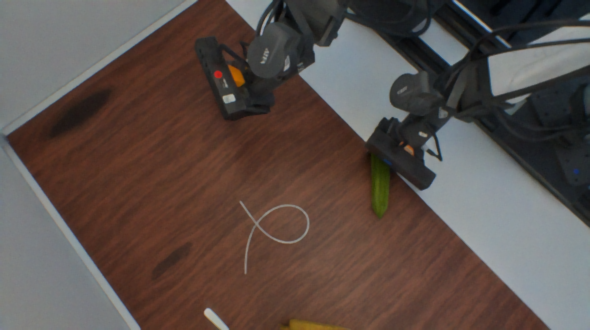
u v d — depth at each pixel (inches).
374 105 34.45
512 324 29.29
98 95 34.90
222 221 31.67
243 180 32.59
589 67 17.72
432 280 30.22
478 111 23.84
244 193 32.29
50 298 23.58
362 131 33.79
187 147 33.45
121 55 36.00
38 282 23.72
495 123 32.15
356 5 35.17
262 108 27.10
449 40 36.16
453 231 31.23
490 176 32.56
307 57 23.50
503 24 76.88
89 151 33.46
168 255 30.98
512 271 30.44
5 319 19.04
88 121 34.22
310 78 35.25
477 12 77.71
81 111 34.49
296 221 31.60
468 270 30.40
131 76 35.39
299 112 34.23
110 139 33.73
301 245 31.07
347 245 31.03
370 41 36.22
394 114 34.19
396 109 34.32
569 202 30.06
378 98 34.63
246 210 31.76
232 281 30.37
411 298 29.88
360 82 35.08
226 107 22.20
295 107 34.36
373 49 35.99
